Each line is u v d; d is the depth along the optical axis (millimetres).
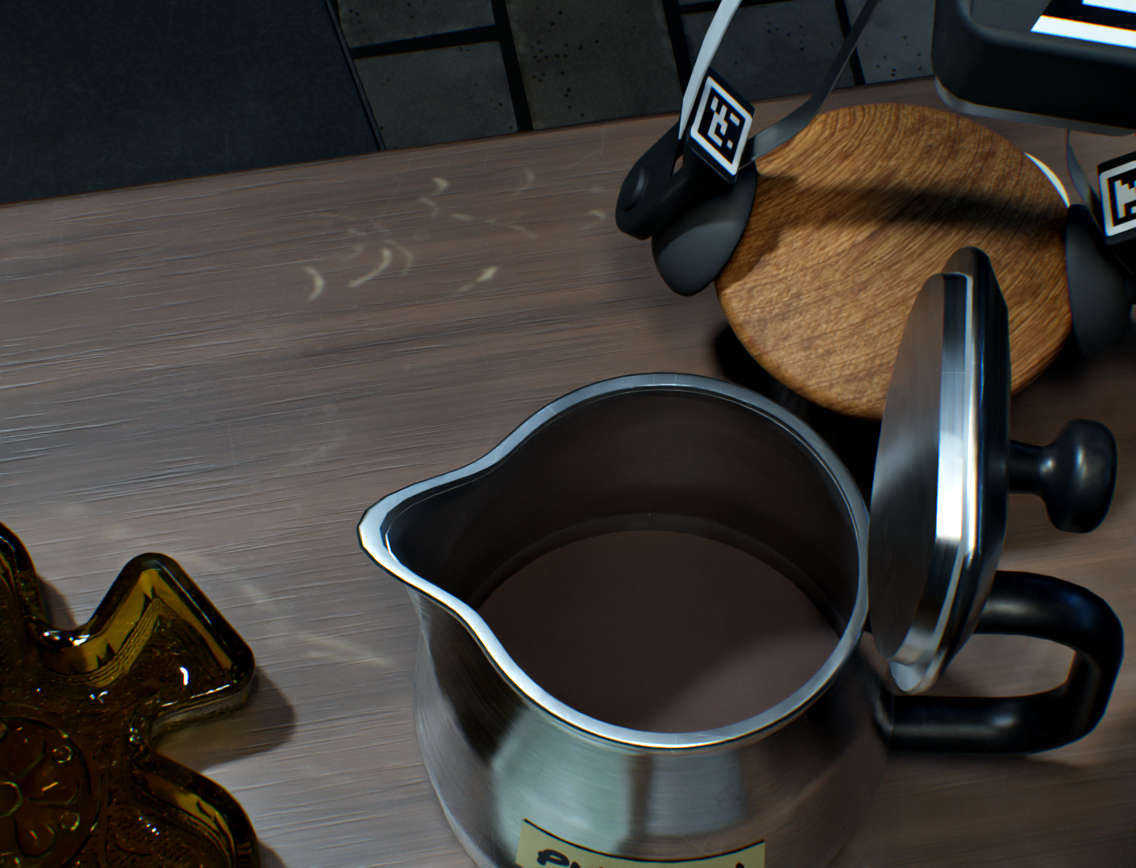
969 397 527
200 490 729
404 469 732
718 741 580
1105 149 783
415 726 697
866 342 676
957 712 668
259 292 758
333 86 1129
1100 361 750
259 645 707
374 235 767
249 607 713
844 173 698
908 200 692
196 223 768
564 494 691
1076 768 694
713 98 665
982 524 514
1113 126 519
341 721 698
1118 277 687
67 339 750
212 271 761
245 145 1115
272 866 679
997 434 529
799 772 605
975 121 788
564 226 769
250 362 747
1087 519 544
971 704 669
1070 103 514
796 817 619
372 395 743
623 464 681
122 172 1108
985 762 694
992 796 690
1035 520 727
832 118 713
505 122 1692
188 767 691
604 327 754
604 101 1699
